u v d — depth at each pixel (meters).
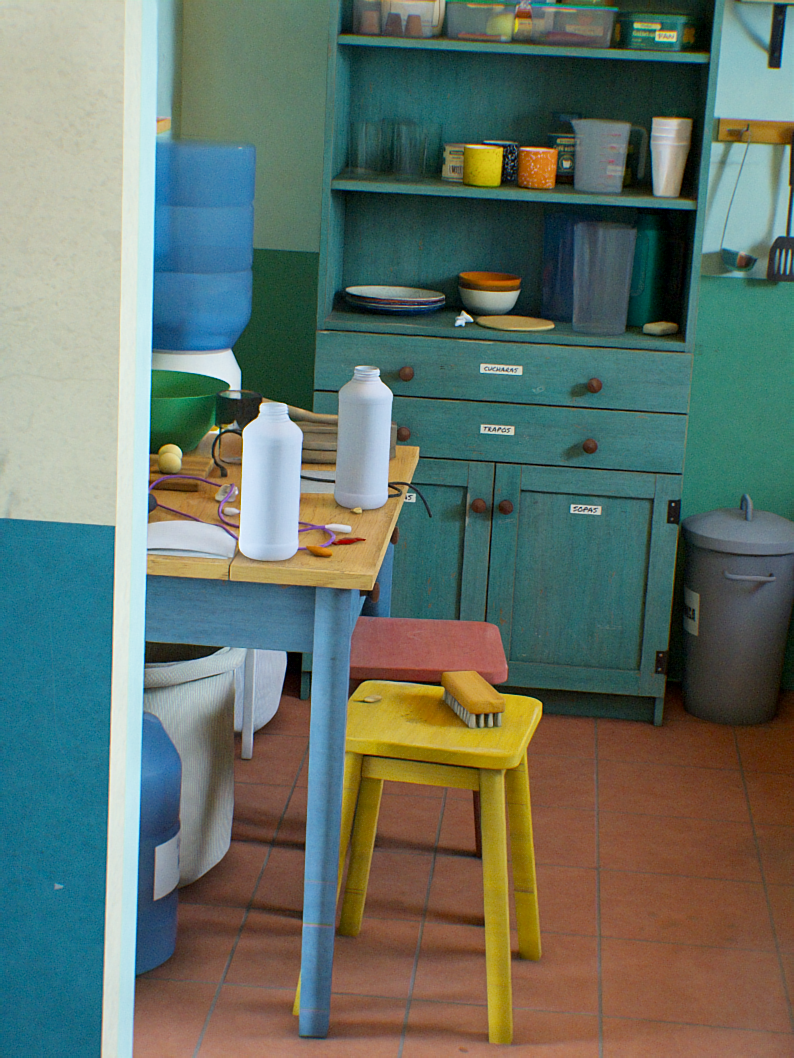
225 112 5.050
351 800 3.440
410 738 3.408
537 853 4.187
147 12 2.001
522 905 3.700
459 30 4.959
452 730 3.454
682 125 4.696
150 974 3.609
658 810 4.439
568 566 4.864
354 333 4.776
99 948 2.105
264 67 5.020
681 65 4.939
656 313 4.928
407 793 4.456
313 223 5.091
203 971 3.628
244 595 3.297
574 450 4.796
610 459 4.794
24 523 2.014
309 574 3.214
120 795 2.125
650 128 4.975
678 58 4.617
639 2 4.915
